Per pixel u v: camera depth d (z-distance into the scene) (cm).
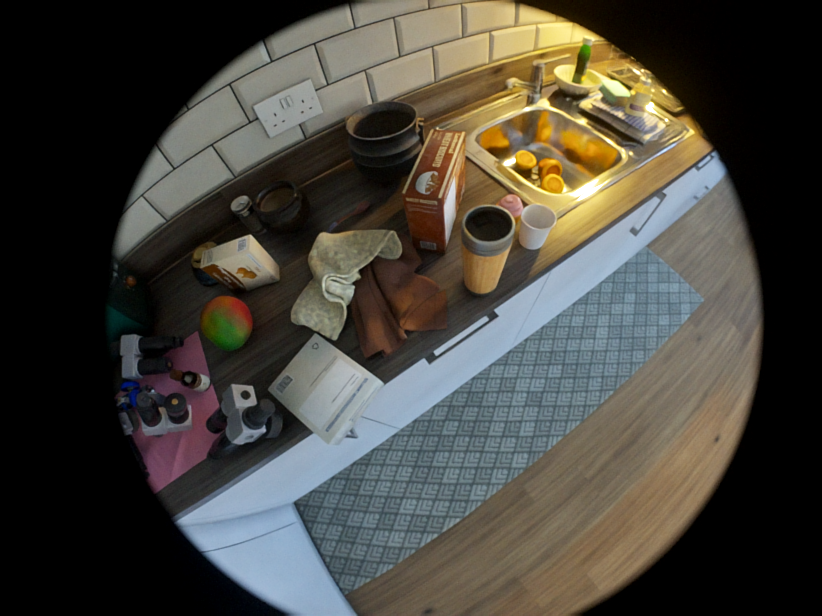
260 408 42.2
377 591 106.1
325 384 48.0
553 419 129.8
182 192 59.0
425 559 110.7
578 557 105.6
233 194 66.7
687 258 160.4
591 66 97.9
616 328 145.6
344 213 70.4
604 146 79.1
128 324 53.7
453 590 104.7
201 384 51.4
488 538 112.4
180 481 46.3
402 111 65.6
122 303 51.7
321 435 44.5
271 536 87.7
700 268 156.9
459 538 113.3
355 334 56.4
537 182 93.6
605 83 77.4
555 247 61.3
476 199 68.9
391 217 68.5
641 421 126.0
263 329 58.5
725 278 152.7
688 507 106.7
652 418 126.0
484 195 69.2
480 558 109.4
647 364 136.8
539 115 88.3
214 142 56.2
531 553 108.4
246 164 64.1
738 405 122.0
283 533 94.3
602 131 79.5
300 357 50.4
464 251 46.7
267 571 74.0
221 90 48.5
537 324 121.9
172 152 50.9
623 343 141.9
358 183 74.8
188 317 61.6
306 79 57.2
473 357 95.8
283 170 70.2
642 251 163.7
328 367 49.2
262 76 51.4
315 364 49.6
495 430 130.3
